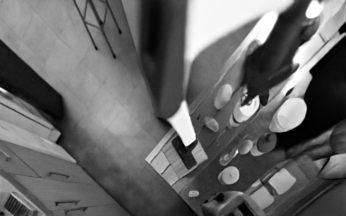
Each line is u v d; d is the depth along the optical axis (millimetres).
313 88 376
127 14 538
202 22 116
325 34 424
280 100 433
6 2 1128
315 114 391
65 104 1287
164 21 104
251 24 1045
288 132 453
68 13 1115
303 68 409
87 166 1418
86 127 1323
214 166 498
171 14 96
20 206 574
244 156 482
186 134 328
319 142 355
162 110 184
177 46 115
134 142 1323
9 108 938
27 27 1160
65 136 1360
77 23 1126
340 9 408
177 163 536
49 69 1225
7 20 1159
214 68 1130
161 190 1420
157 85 157
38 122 1124
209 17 116
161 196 1436
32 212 577
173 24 99
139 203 1474
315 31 384
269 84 258
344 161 448
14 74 907
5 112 931
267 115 446
